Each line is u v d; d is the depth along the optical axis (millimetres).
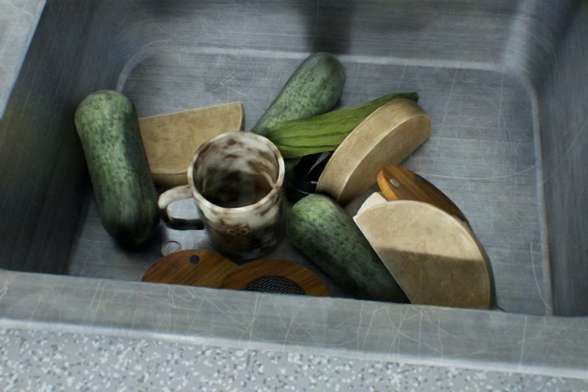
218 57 851
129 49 843
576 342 487
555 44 756
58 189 702
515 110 800
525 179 756
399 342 490
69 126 720
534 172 760
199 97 823
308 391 479
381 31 812
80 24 736
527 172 760
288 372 486
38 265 669
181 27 837
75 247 732
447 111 802
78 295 516
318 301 508
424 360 484
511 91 813
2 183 605
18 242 633
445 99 810
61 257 713
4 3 659
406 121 718
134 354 496
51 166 687
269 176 721
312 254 686
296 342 492
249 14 812
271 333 496
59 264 709
